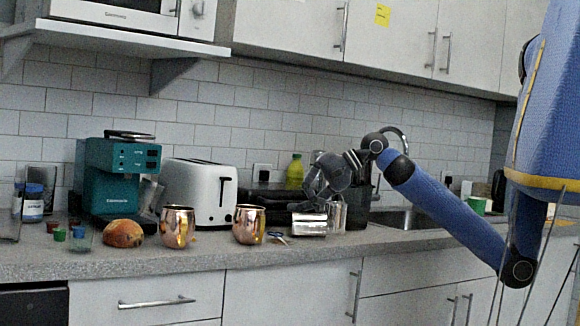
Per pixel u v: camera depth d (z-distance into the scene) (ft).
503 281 5.389
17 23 5.417
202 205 5.867
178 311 4.976
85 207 5.600
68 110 6.083
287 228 6.517
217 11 6.245
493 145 10.715
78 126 6.168
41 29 4.522
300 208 5.494
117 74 6.367
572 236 9.174
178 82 6.824
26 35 4.946
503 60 8.914
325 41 6.739
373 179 8.935
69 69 6.039
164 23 5.253
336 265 6.035
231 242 5.511
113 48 5.672
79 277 4.280
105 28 4.831
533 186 4.244
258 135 7.584
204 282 5.104
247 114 7.448
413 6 7.562
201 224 5.877
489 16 8.585
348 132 8.519
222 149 7.284
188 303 5.028
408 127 9.283
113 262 4.434
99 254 4.539
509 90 9.096
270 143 7.712
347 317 6.221
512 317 8.309
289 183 7.591
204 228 5.893
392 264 6.556
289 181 7.592
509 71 9.044
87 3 4.808
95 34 4.782
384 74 7.980
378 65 7.290
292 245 5.651
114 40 4.938
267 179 7.609
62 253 4.430
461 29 8.209
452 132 9.975
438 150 9.797
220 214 5.990
